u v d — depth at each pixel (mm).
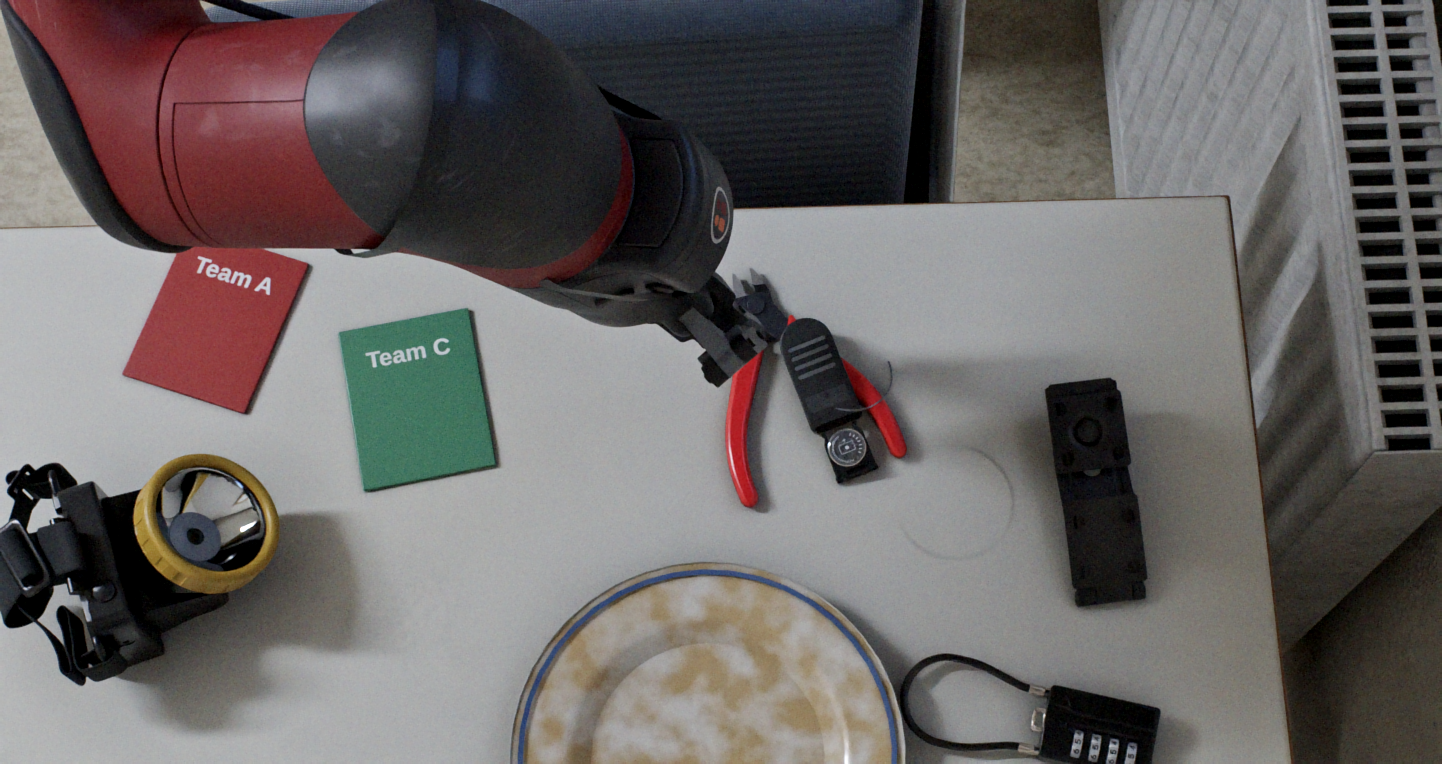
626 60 1149
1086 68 2053
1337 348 1213
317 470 1147
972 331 1173
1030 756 1098
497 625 1120
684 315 976
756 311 1168
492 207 777
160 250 839
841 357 1160
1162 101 1667
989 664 1113
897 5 1134
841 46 1150
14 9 809
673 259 860
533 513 1139
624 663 1103
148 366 1163
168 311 1173
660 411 1158
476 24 769
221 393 1158
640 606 1106
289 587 1126
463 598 1124
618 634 1102
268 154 783
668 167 861
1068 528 1117
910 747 1099
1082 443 1128
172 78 797
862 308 1177
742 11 1131
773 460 1149
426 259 1187
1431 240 1205
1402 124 1227
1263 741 1100
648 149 866
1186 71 1581
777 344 1171
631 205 865
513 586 1127
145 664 1113
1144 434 1154
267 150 783
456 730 1102
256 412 1158
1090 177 2016
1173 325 1174
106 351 1169
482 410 1155
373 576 1128
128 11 806
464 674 1111
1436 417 1168
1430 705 1384
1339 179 1214
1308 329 1282
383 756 1098
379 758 1097
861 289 1181
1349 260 1199
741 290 1173
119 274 1184
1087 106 2040
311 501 1141
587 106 809
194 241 827
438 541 1134
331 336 1172
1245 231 1419
